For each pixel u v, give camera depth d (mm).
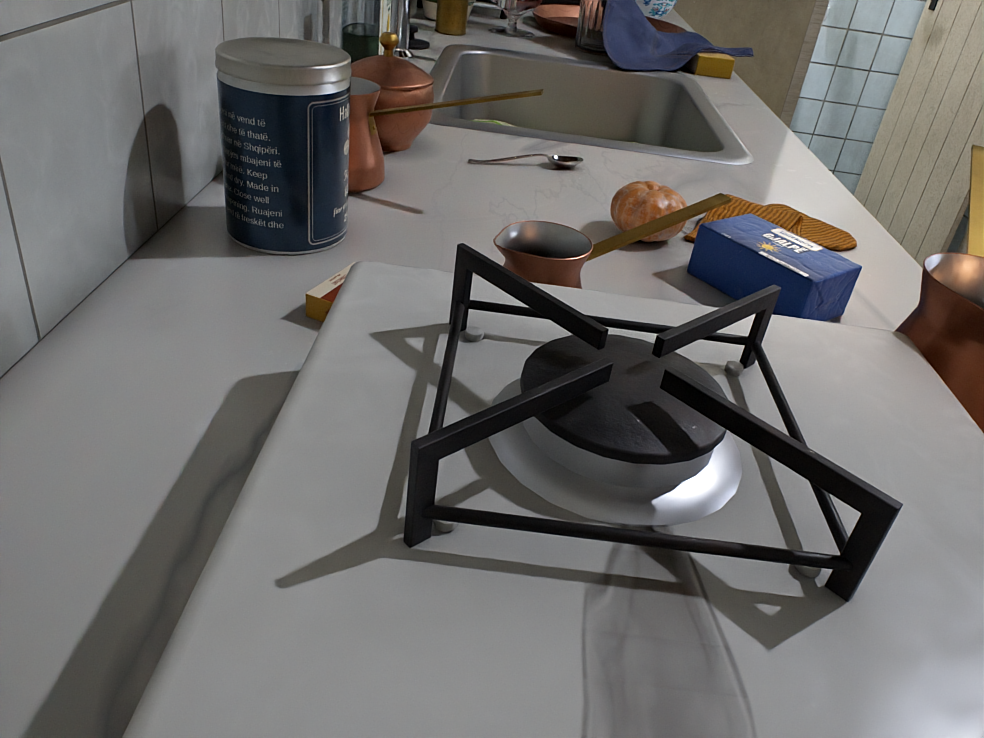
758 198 752
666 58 1269
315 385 295
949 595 241
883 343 380
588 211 667
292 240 524
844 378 347
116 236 479
